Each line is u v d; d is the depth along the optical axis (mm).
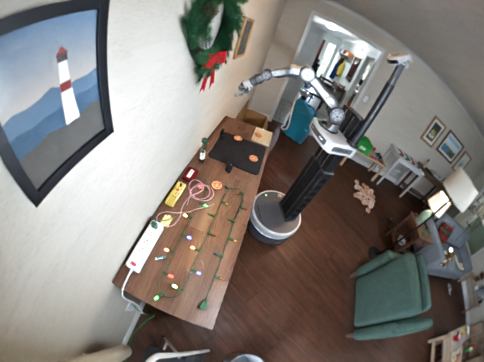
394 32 1493
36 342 145
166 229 819
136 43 317
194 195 990
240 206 1008
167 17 354
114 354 383
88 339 402
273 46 2547
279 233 1610
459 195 877
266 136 1550
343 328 1245
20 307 138
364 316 1100
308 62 3707
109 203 471
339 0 1552
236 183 1122
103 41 216
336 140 987
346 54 4447
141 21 288
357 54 4097
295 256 1741
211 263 767
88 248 405
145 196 709
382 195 2905
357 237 2084
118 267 620
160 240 774
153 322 1040
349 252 1899
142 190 666
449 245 1830
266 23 1504
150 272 664
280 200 1877
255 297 1384
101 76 257
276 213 1754
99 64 237
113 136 398
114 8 203
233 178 1143
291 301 1407
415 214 1834
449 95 1762
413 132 2565
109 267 546
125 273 624
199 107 925
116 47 271
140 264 644
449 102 1834
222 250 823
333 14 1897
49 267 250
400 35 1438
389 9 964
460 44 492
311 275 1623
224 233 885
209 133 1355
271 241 1689
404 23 1023
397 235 2062
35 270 205
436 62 1264
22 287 159
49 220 249
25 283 170
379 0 918
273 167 2578
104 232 477
